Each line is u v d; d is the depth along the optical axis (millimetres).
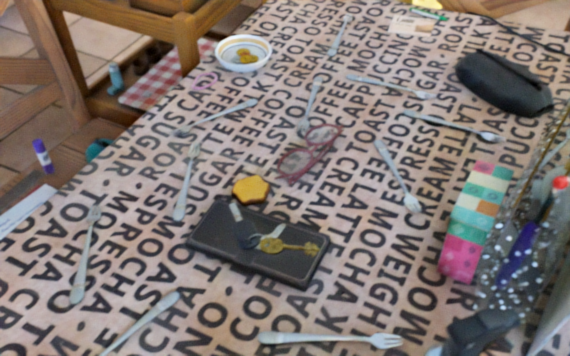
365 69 1009
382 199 782
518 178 808
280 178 815
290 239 715
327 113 921
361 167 829
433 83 974
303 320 650
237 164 838
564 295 598
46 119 2167
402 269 698
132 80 1597
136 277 696
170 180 815
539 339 600
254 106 938
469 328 453
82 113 1410
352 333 637
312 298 670
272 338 629
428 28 1099
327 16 1143
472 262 655
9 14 2720
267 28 1113
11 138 2090
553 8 2682
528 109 893
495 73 933
